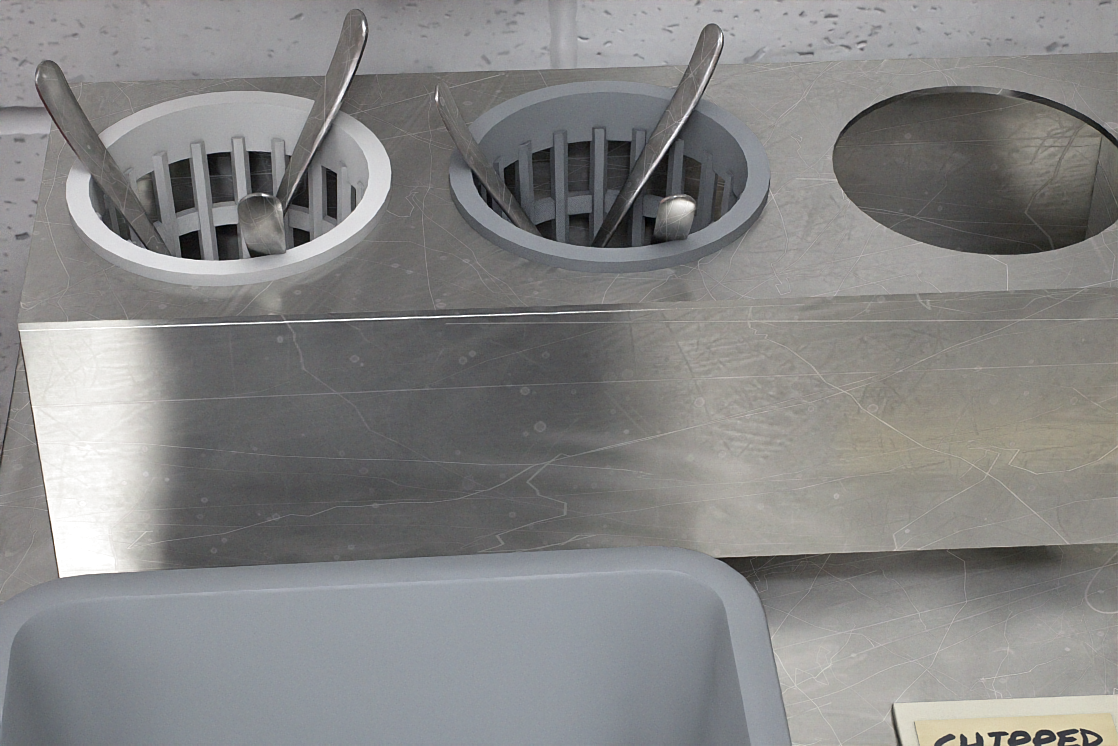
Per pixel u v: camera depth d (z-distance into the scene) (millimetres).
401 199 910
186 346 863
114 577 786
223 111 952
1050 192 1026
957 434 909
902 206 1026
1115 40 1045
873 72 978
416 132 944
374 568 790
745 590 782
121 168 938
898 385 893
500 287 870
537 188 1010
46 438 885
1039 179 1021
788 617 945
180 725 808
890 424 904
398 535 923
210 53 1023
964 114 1000
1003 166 1016
